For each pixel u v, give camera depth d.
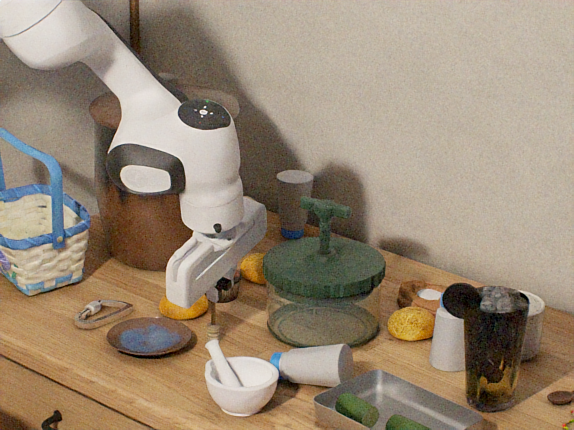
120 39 2.224
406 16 2.571
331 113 2.736
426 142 2.616
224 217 2.238
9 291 2.559
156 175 2.186
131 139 2.189
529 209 2.515
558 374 2.317
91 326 2.431
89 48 2.134
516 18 2.431
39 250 2.495
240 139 2.901
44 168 2.928
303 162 2.812
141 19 2.987
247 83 2.850
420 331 2.401
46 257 2.507
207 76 2.912
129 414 2.259
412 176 2.656
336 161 2.759
